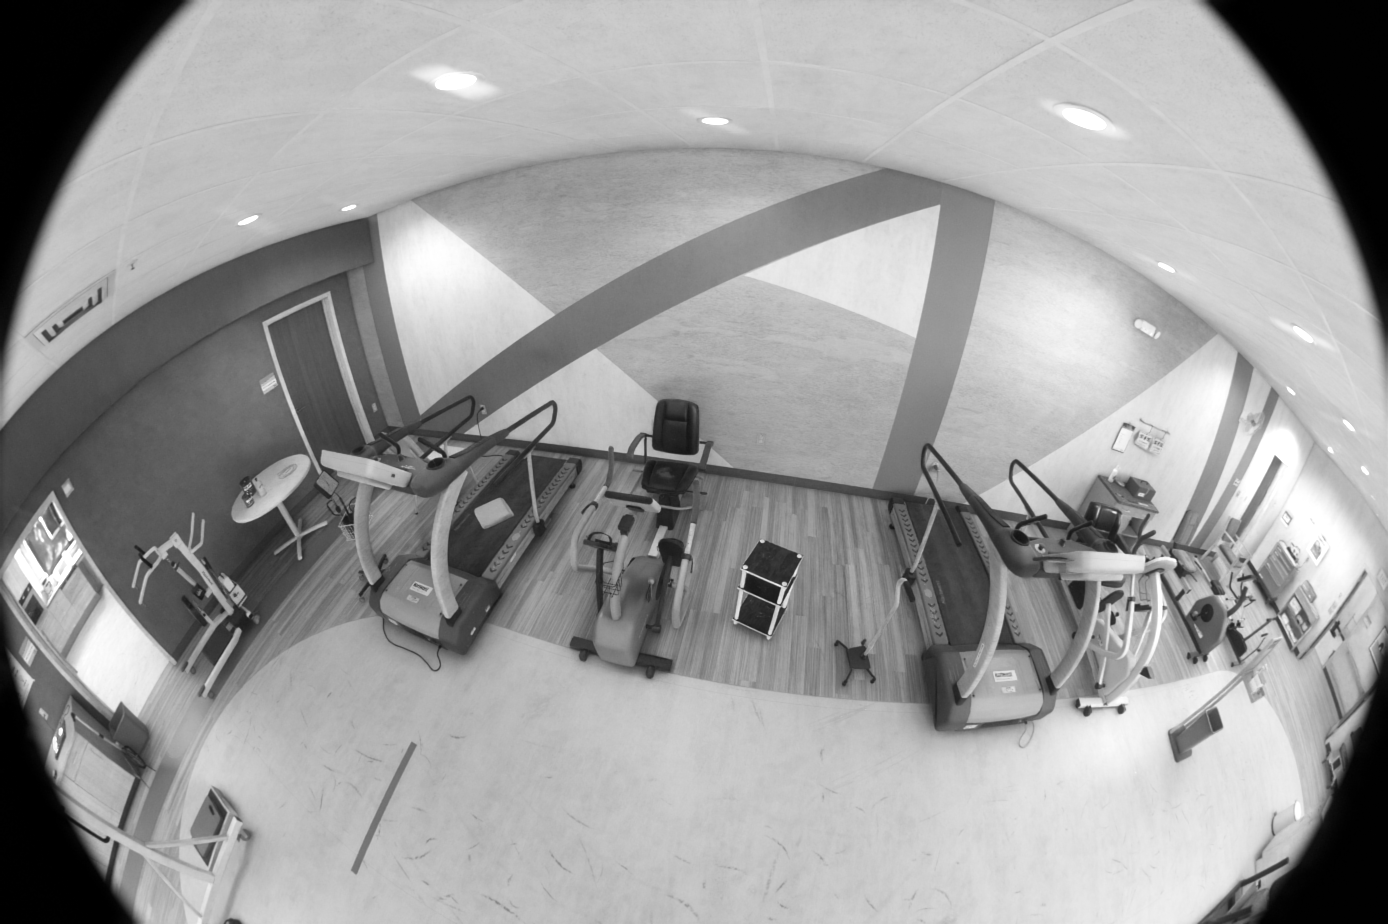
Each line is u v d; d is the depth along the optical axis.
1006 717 1.728
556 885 1.282
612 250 2.871
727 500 3.693
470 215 2.782
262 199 0.803
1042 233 1.939
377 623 2.381
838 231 2.459
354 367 3.814
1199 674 1.564
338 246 2.587
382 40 0.296
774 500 3.710
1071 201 1.133
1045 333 2.398
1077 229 1.613
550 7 0.400
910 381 3.017
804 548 3.230
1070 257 1.946
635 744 1.970
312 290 2.846
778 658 2.440
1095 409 2.577
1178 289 1.309
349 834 1.160
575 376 3.653
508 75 0.728
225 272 1.426
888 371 3.018
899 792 1.677
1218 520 2.462
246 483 2.244
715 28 0.566
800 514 3.563
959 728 1.826
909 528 3.114
